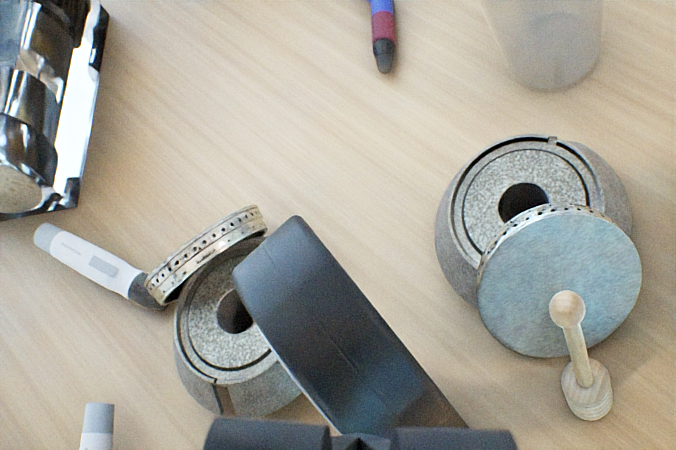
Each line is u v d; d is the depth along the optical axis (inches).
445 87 18.46
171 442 17.16
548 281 14.04
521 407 14.95
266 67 20.62
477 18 18.95
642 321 14.83
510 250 13.71
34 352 19.44
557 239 13.63
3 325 20.13
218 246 15.90
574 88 17.30
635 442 14.04
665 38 17.04
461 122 17.93
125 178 20.74
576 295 11.06
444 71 18.66
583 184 14.86
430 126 18.17
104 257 18.78
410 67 19.04
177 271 15.92
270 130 19.73
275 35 20.97
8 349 19.75
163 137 20.86
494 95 17.92
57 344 19.29
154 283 16.26
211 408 16.34
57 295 19.92
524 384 15.10
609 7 17.83
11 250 21.09
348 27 20.22
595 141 16.63
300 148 19.18
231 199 19.27
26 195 20.40
